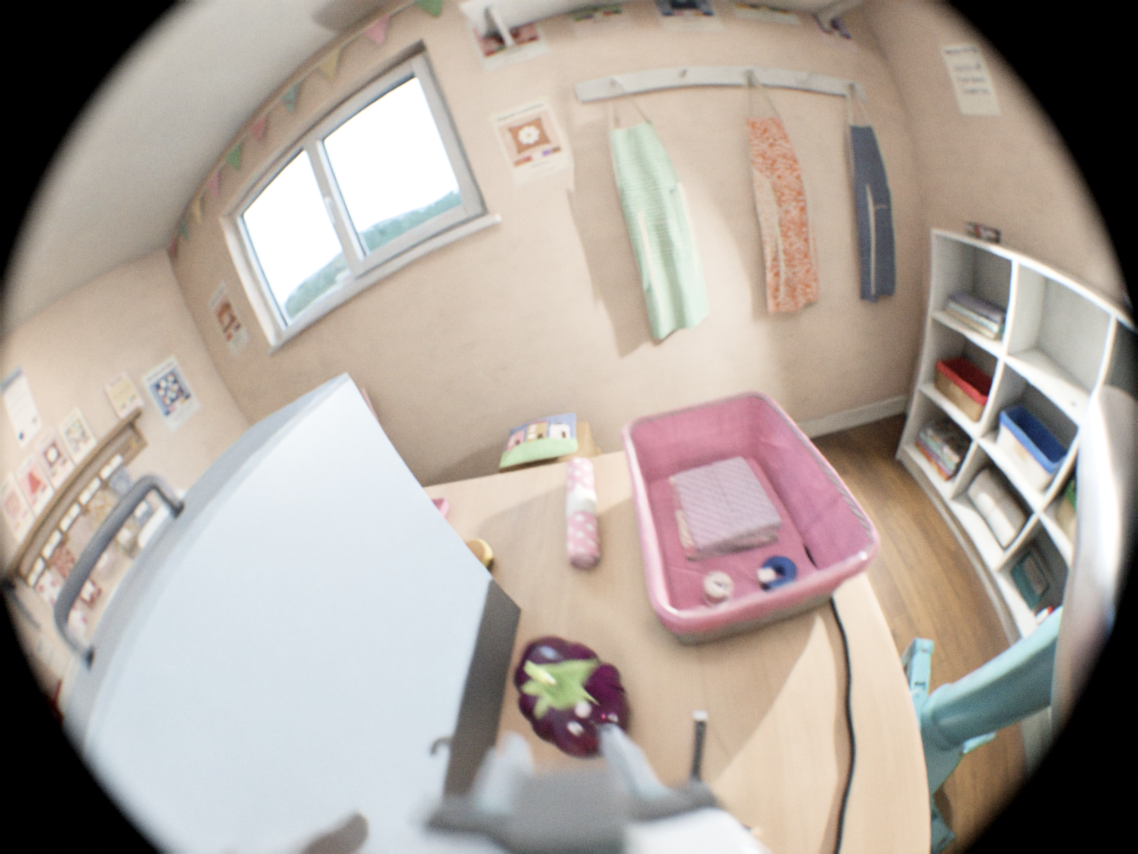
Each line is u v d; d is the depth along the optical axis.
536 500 0.571
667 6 0.411
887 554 0.772
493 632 0.324
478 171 0.880
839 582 0.202
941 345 0.698
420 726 0.179
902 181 0.593
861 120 0.506
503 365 1.319
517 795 0.051
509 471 1.266
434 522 0.283
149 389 0.888
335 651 0.145
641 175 0.829
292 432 0.160
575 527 0.439
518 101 0.720
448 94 0.691
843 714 0.160
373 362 1.344
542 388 1.368
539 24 0.513
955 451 0.695
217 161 0.642
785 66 0.475
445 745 0.191
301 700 0.107
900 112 0.385
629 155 0.793
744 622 0.255
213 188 0.717
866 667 0.184
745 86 0.560
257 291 1.186
